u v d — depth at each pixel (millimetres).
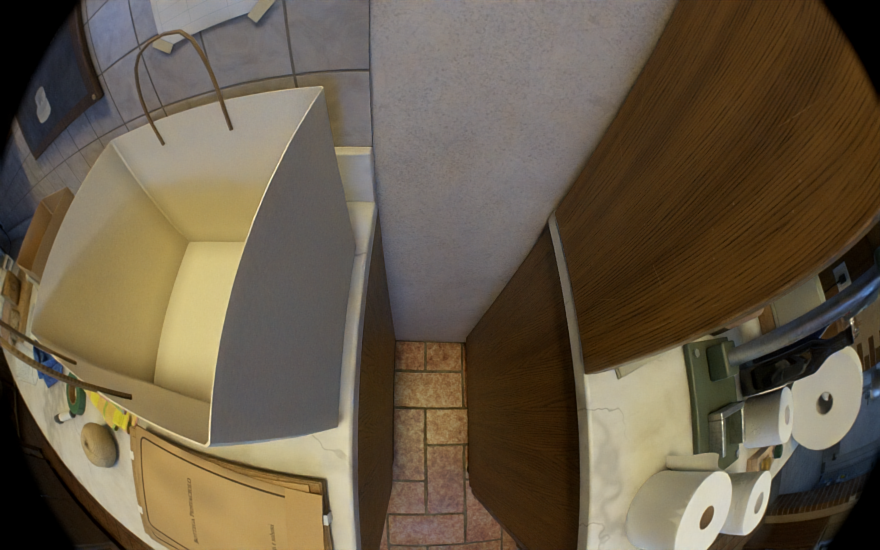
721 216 145
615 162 273
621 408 308
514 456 534
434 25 194
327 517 201
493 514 604
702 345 350
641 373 332
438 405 1107
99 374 97
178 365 246
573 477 314
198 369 251
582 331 338
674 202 193
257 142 197
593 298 320
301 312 175
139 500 126
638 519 217
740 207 126
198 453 203
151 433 181
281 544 170
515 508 476
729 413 270
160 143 163
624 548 215
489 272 642
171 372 239
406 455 998
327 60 210
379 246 485
